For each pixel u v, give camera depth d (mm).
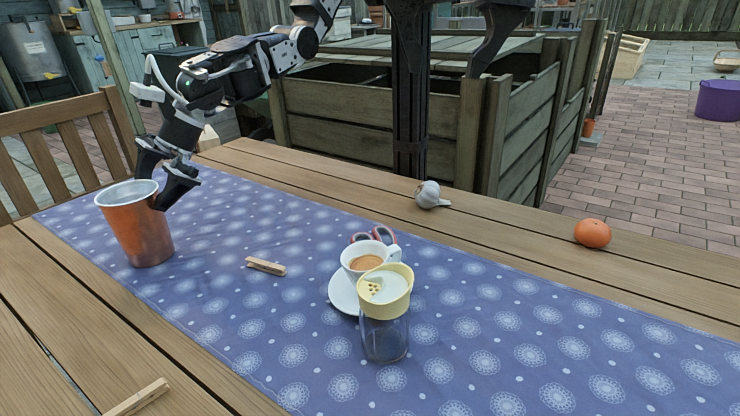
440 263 605
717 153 2645
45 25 4028
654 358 438
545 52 1814
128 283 604
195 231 727
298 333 497
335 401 413
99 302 570
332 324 507
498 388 416
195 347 487
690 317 487
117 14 4961
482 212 733
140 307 556
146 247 617
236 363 462
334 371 445
